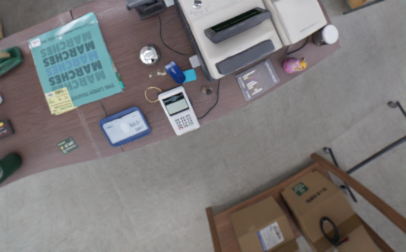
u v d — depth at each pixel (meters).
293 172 1.443
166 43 0.844
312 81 1.657
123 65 0.819
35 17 1.756
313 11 0.648
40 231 1.292
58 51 0.816
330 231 1.043
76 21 0.849
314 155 1.440
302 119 1.571
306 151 1.491
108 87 0.787
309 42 0.852
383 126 1.534
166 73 0.815
